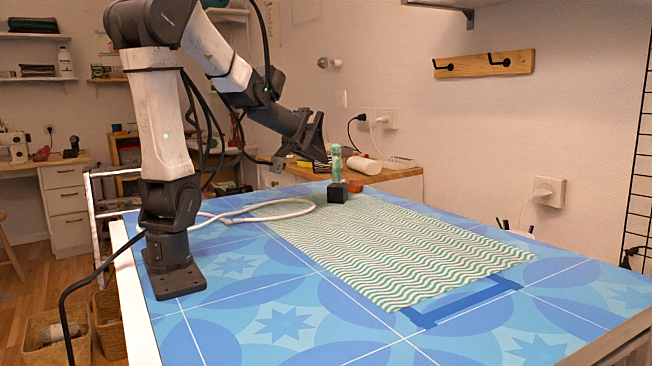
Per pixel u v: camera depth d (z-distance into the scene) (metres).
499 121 1.321
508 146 1.306
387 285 0.570
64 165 2.905
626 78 1.006
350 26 1.920
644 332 0.535
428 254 0.670
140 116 0.587
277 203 1.005
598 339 0.442
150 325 0.500
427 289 0.555
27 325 1.845
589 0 1.051
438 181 1.584
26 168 2.882
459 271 0.605
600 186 1.091
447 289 0.553
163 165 0.594
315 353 0.431
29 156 2.947
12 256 2.600
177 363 0.423
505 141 1.313
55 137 3.376
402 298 0.534
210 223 0.855
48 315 1.958
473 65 1.354
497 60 1.277
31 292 2.509
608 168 1.068
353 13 1.887
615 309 0.493
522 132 1.259
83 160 2.937
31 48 3.200
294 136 0.884
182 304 0.541
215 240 0.771
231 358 0.428
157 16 0.541
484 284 0.565
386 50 1.731
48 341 1.830
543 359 0.409
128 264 0.683
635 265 1.047
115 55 3.513
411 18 1.584
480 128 1.387
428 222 0.826
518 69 1.222
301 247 0.719
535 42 1.185
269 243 0.746
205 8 2.871
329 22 2.062
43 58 3.250
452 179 1.523
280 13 2.495
